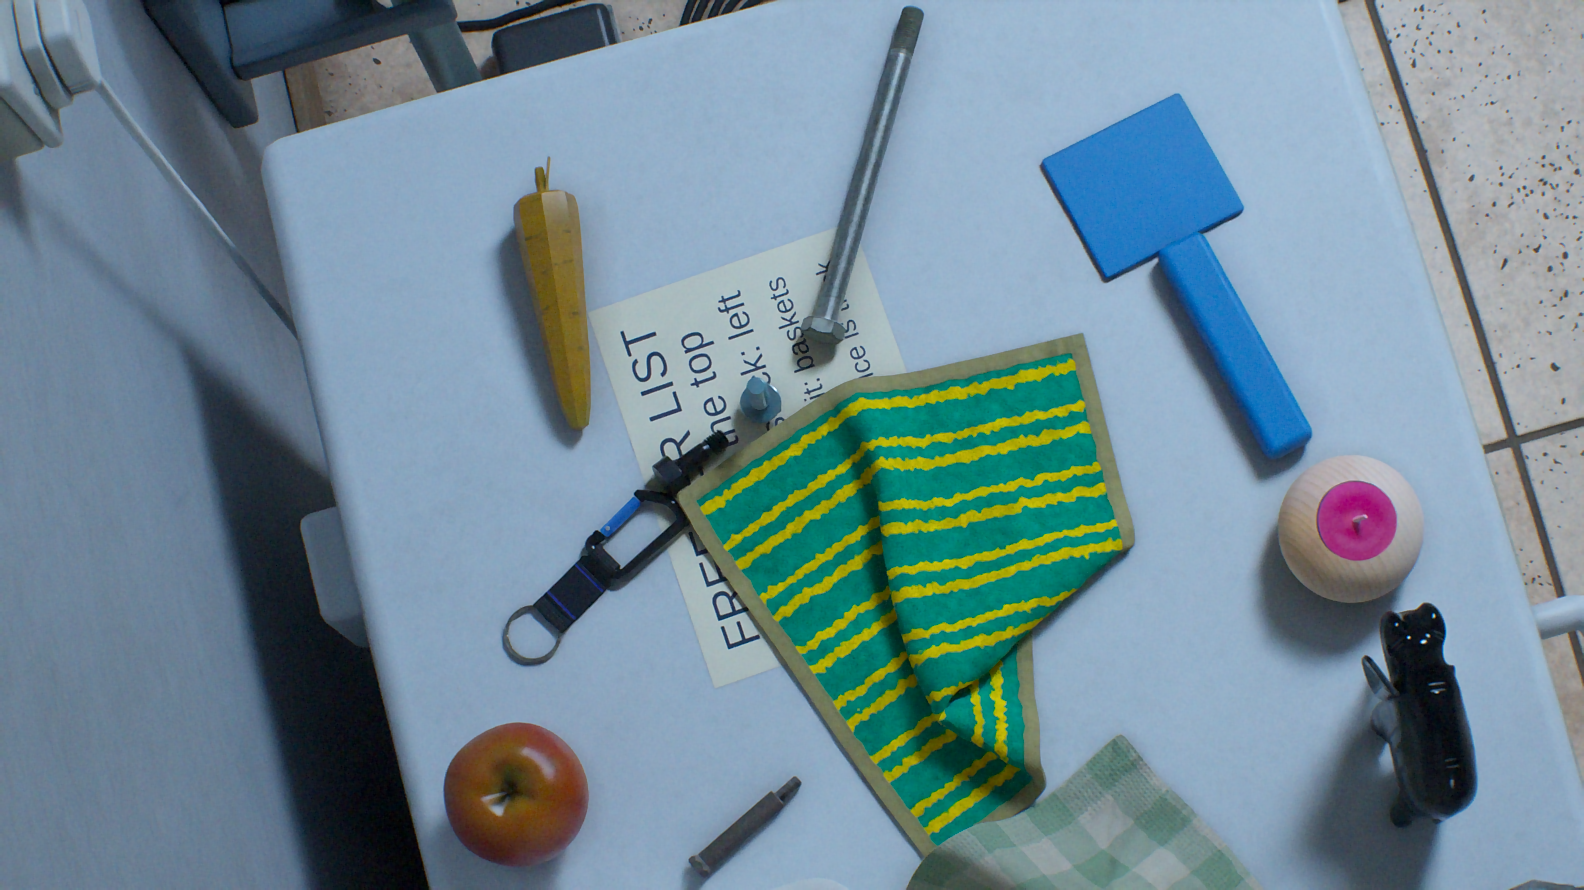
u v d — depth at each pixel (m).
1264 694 1.457
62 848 1.096
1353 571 1.426
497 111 1.538
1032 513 1.474
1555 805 1.438
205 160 1.861
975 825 1.423
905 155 1.522
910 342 1.502
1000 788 1.451
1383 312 1.494
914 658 1.450
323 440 1.516
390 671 1.482
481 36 2.448
